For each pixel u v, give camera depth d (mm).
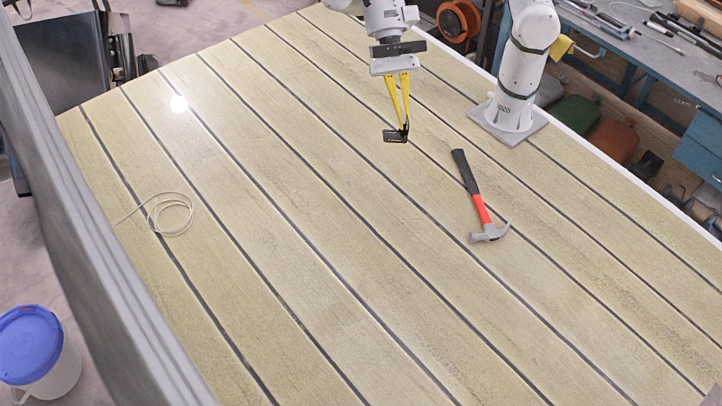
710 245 1372
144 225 1375
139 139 1587
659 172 2348
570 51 2005
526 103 1554
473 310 1240
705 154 1782
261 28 1992
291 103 1705
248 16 3478
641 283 1292
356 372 1136
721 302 1252
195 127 1624
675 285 1287
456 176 1515
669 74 1761
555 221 1418
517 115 1584
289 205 1432
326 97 1727
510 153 1582
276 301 1243
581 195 1481
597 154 1596
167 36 3322
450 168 1535
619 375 1131
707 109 1708
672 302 1255
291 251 1336
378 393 1106
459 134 1629
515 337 1195
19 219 2331
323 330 1199
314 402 1089
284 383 1114
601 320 1224
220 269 1296
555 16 1313
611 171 1547
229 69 1819
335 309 1234
